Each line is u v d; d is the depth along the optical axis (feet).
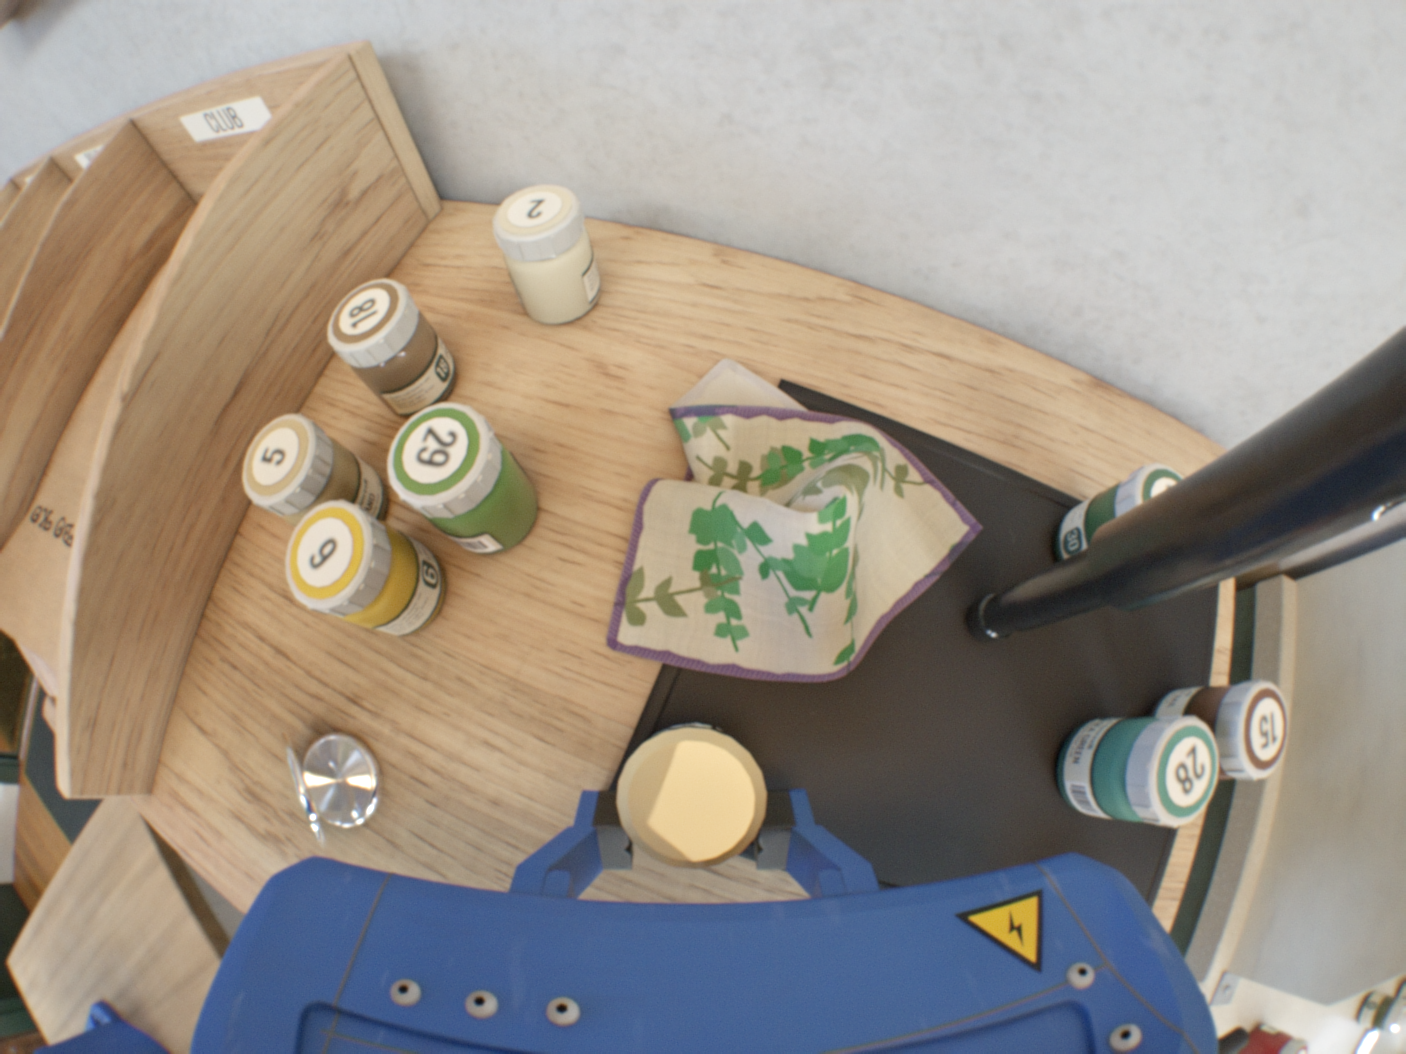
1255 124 0.295
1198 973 0.628
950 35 0.409
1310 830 0.576
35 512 0.649
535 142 0.746
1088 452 0.675
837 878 0.370
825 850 0.402
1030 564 0.620
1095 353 0.735
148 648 0.520
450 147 0.788
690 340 0.731
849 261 0.796
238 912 0.697
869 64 0.482
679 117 0.642
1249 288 0.472
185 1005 0.516
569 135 0.718
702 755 0.403
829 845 0.408
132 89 0.622
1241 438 0.699
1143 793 0.385
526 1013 0.237
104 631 0.443
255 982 0.206
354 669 0.599
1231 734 0.394
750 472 0.636
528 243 0.589
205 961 0.559
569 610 0.621
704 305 0.750
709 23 0.491
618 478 0.670
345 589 0.454
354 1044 0.196
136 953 0.537
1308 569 0.863
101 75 0.553
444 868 0.527
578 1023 0.235
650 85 0.601
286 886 0.290
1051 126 0.454
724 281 0.764
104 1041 0.368
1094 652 0.583
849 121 0.567
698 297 0.755
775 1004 0.250
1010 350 0.728
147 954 0.541
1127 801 0.413
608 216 0.873
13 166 0.876
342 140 0.567
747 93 0.576
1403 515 0.540
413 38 0.567
